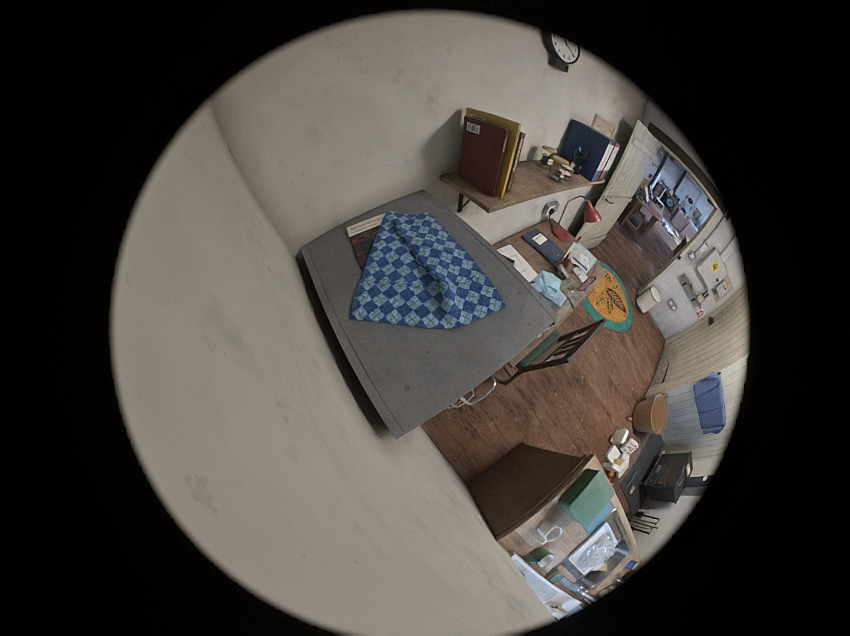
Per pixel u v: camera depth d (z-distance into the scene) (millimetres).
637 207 2608
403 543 155
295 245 554
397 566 108
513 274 518
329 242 570
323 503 118
